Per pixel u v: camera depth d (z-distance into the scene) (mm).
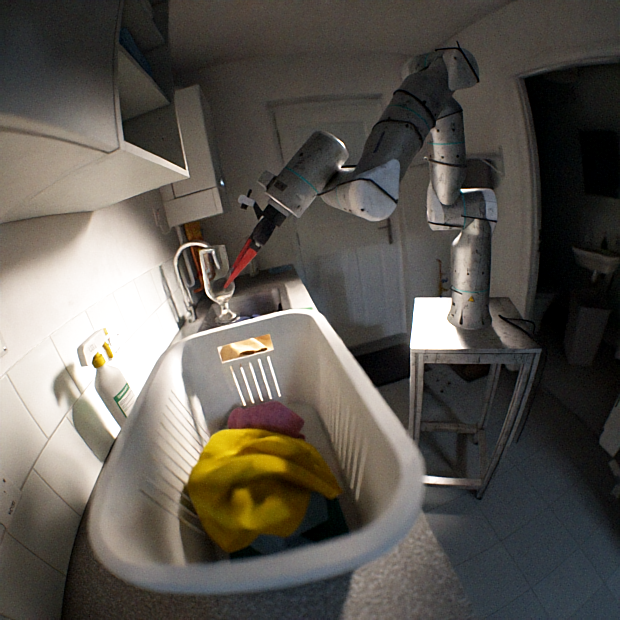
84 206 493
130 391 505
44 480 251
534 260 1328
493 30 780
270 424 446
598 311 1256
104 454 450
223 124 1506
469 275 720
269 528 244
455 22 911
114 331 621
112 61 210
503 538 722
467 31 958
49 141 154
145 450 276
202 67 1283
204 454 361
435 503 999
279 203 532
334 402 391
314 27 1074
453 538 814
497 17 674
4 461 178
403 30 1112
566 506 696
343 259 2132
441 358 727
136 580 104
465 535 808
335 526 298
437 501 1006
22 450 231
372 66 1492
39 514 197
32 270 357
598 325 1284
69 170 256
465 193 645
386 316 2403
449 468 1152
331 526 299
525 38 631
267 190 543
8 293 284
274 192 528
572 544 506
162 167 457
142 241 914
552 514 704
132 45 298
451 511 937
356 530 294
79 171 280
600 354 1463
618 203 1148
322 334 429
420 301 1028
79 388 442
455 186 619
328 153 504
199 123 1056
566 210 1733
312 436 474
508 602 433
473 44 995
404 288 2321
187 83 1328
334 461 412
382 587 213
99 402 497
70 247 492
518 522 758
